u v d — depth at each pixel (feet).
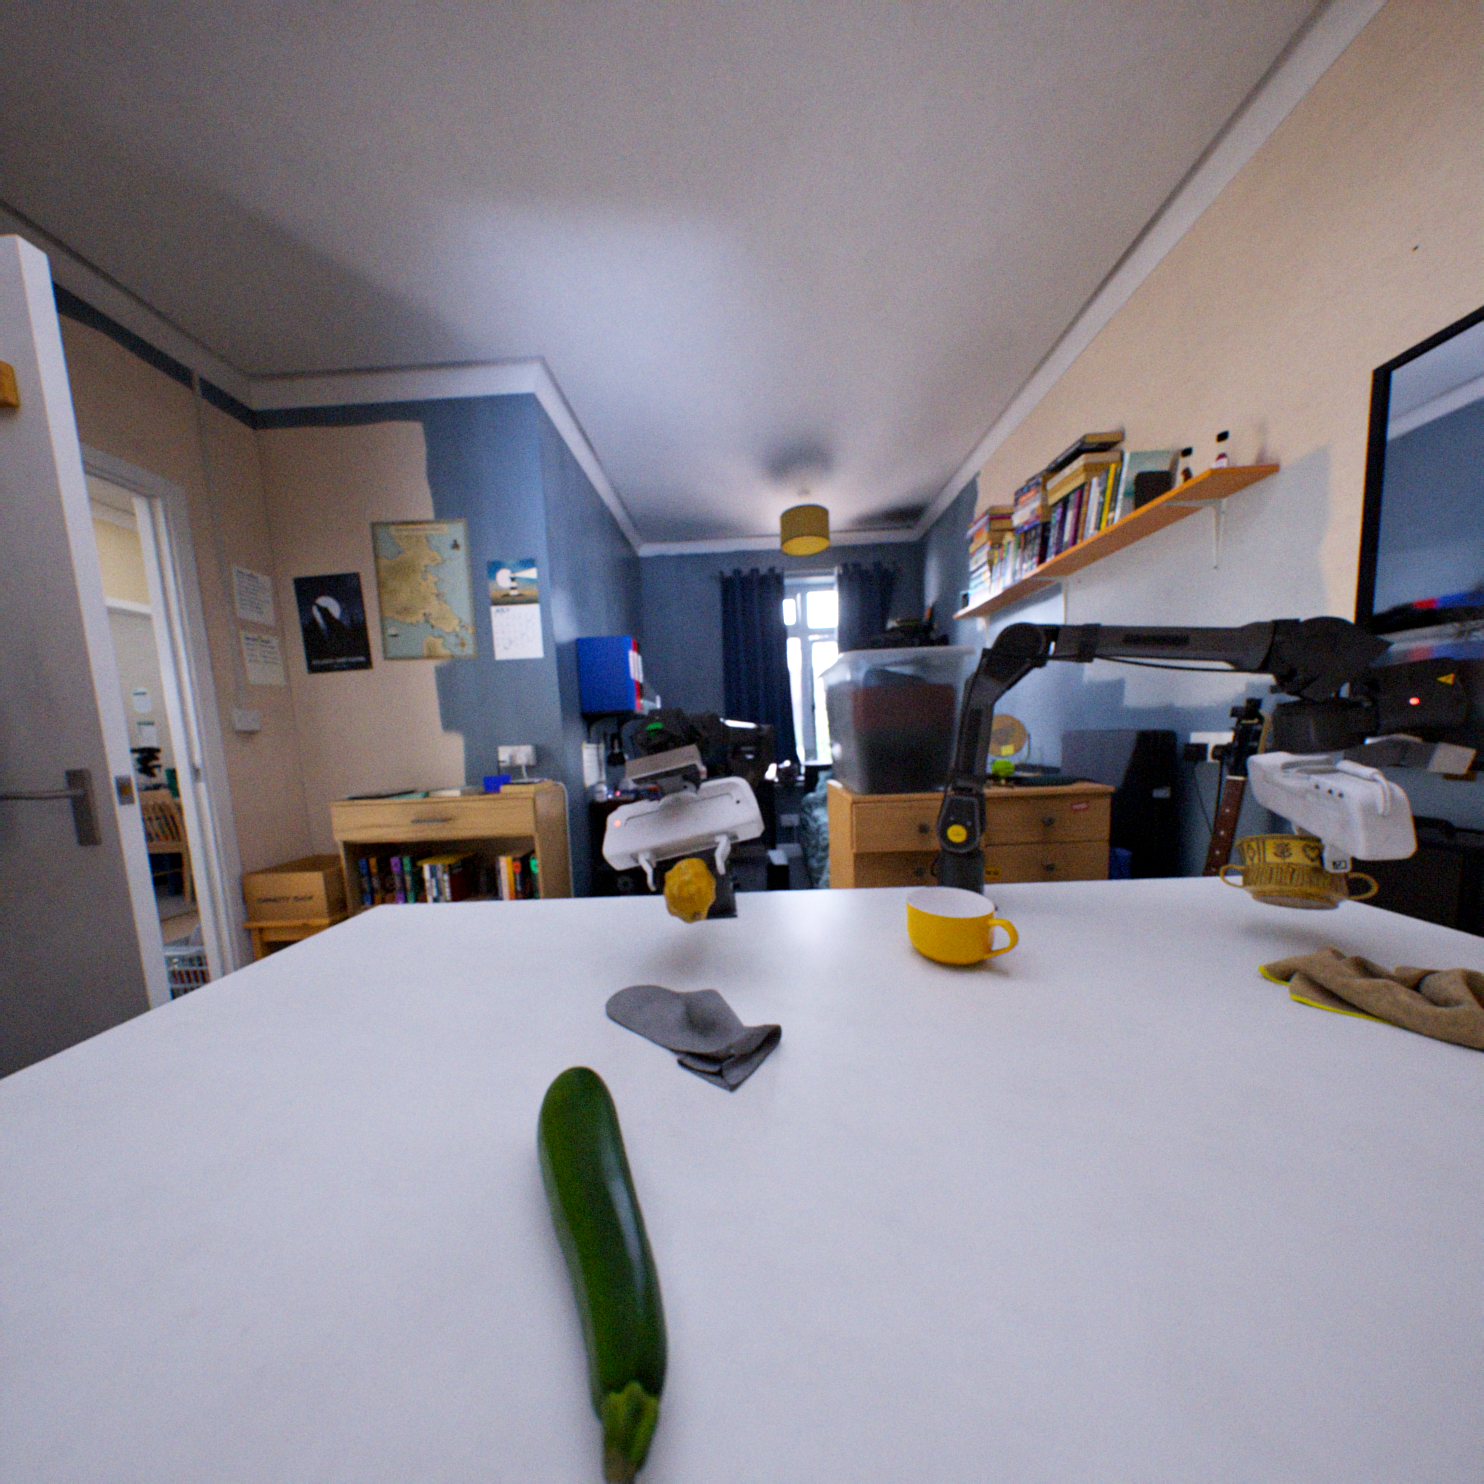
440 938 2.259
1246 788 4.195
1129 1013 1.453
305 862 6.613
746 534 11.538
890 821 4.552
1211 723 4.487
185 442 5.500
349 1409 0.658
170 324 5.237
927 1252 0.821
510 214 4.320
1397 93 3.063
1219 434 3.936
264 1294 0.803
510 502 6.339
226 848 5.698
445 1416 0.647
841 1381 0.664
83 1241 0.906
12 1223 0.948
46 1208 0.977
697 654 12.184
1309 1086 1.142
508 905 2.676
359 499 6.376
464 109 3.592
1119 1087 1.166
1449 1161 0.940
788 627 12.654
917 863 4.702
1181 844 4.860
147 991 3.001
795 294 5.243
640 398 6.742
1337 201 3.389
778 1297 0.766
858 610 11.547
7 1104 1.283
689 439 7.728
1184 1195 0.898
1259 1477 0.564
